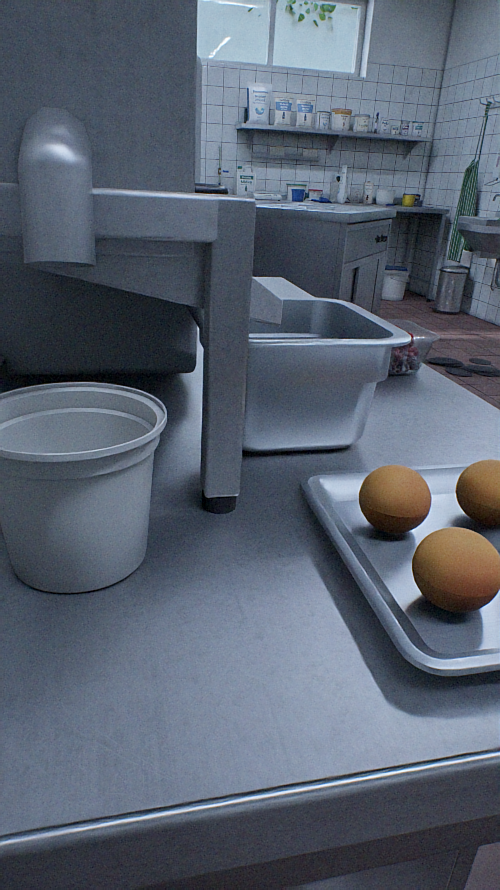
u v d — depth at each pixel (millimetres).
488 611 312
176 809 209
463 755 235
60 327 569
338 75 5544
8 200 289
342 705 253
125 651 275
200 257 350
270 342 413
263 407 449
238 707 250
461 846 295
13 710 243
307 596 319
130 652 275
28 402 338
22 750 226
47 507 281
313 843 230
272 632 292
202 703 251
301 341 420
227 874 262
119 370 601
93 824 203
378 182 6035
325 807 221
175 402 579
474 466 387
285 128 5399
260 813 214
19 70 288
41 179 268
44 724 237
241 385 356
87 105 300
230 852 220
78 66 293
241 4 7561
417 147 5973
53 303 559
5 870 198
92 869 207
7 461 271
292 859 268
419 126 5671
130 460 287
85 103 300
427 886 536
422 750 235
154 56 298
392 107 5764
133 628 290
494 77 4990
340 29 7917
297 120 5463
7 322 557
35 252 277
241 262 325
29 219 274
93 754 226
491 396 3331
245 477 441
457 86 5514
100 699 250
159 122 310
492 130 5047
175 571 333
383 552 357
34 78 291
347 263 3560
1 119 295
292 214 3471
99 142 308
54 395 346
